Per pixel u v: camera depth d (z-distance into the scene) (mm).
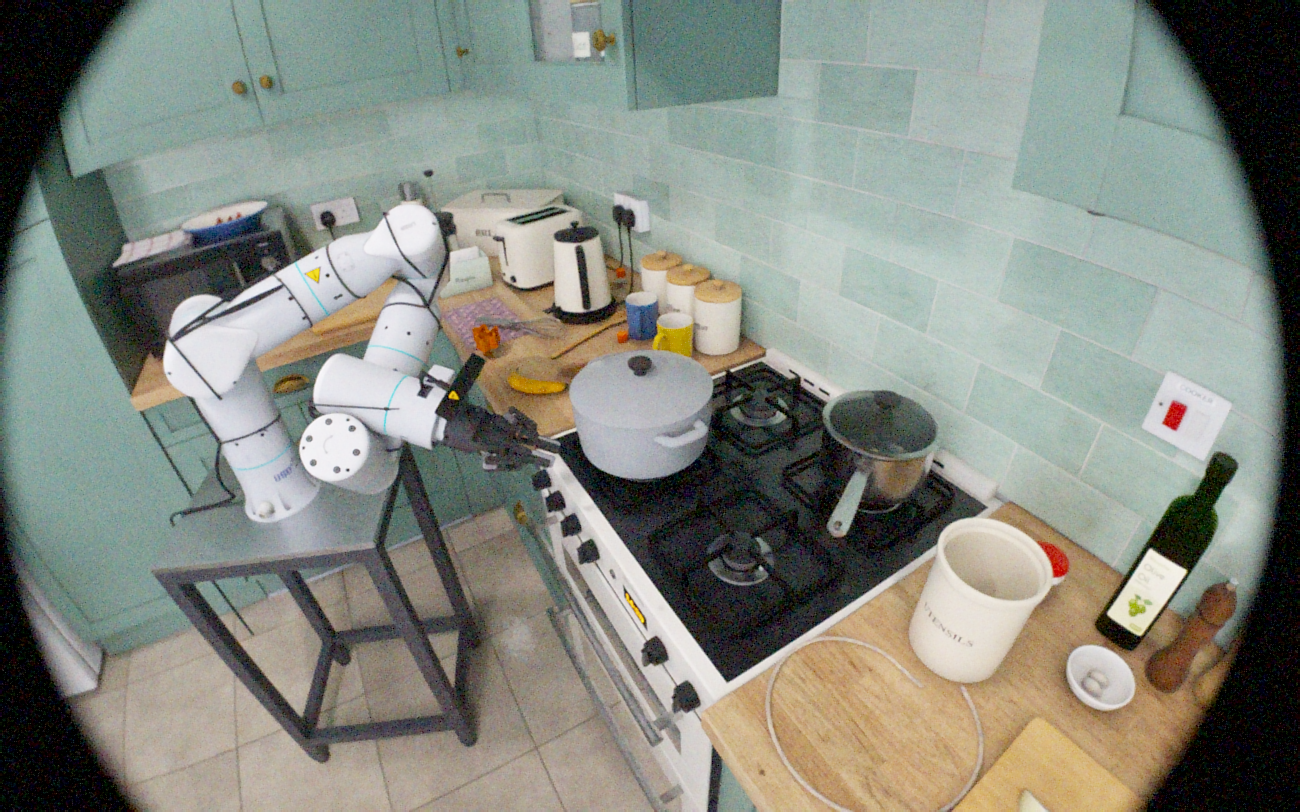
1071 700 596
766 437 1062
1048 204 681
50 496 1321
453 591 1557
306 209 1857
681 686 712
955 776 547
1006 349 802
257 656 1698
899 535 830
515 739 1476
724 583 794
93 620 1528
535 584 1911
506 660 1679
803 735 603
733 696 648
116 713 1489
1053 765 520
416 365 965
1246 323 510
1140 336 630
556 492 1024
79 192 1272
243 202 1744
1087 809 474
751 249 1250
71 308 1179
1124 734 548
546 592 1882
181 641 1737
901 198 878
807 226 1080
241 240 1461
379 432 851
